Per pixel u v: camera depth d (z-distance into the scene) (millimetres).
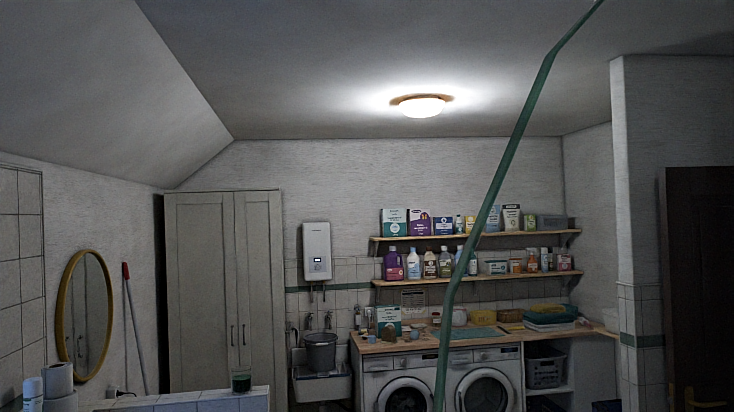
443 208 4364
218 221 3488
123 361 2750
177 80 2206
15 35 1238
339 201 4224
